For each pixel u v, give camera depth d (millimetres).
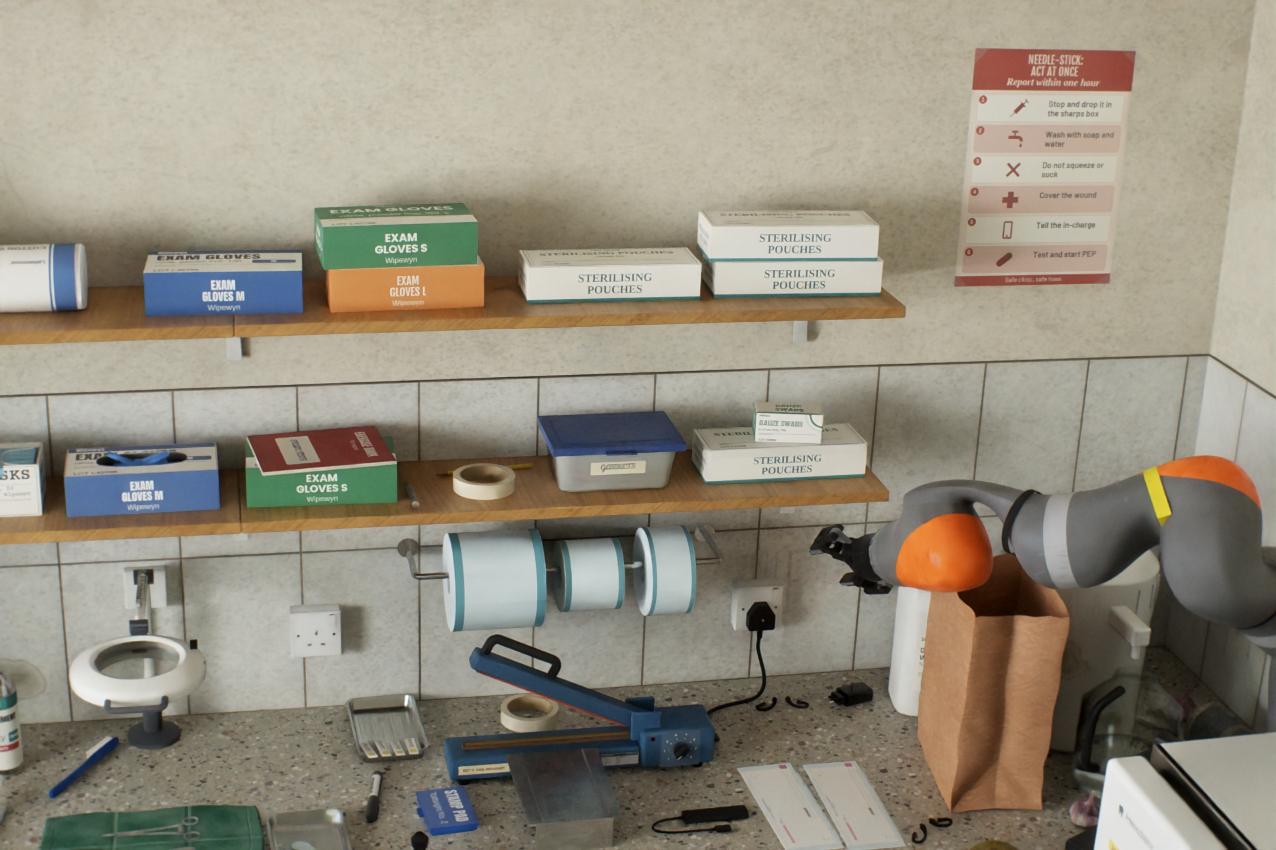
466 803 2994
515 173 3056
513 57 2990
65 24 2824
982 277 3296
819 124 3137
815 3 3064
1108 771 2449
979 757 3018
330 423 3126
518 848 2905
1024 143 3225
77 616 3146
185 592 3173
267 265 2861
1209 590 2478
